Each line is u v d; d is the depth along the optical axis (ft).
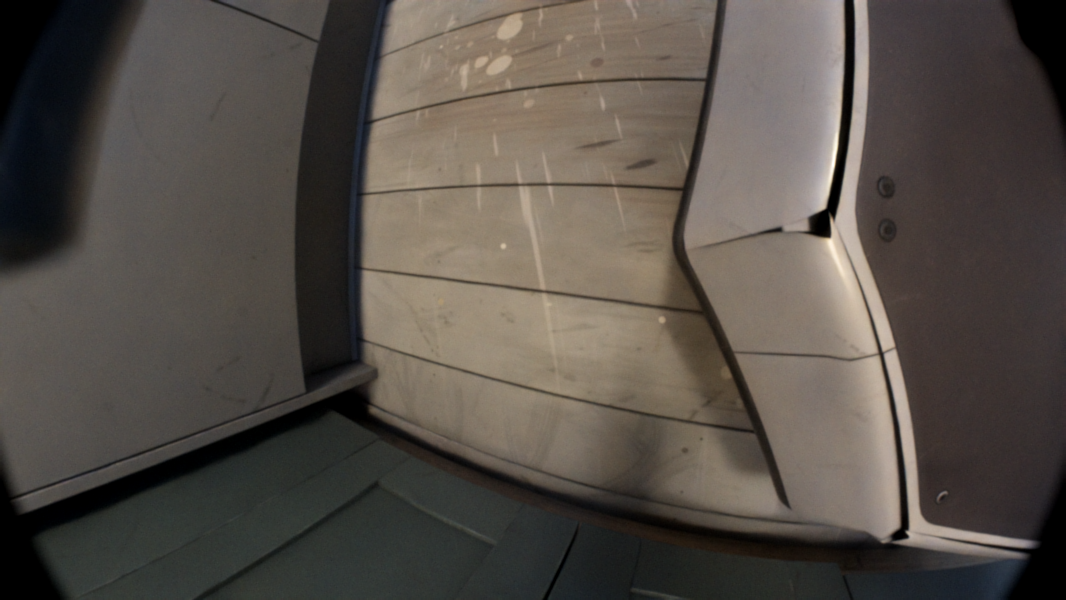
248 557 0.636
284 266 1.240
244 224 1.035
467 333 1.542
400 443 1.795
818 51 0.270
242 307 1.070
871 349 0.282
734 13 0.424
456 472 1.609
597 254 1.253
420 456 1.703
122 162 0.541
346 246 1.769
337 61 1.414
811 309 0.350
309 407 1.619
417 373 1.716
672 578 0.790
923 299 0.240
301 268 1.509
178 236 0.788
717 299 0.527
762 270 0.409
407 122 1.552
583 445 1.374
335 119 1.518
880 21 0.202
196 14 0.589
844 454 0.350
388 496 1.123
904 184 0.236
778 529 1.042
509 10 1.250
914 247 0.240
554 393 1.420
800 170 0.317
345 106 1.554
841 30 0.238
